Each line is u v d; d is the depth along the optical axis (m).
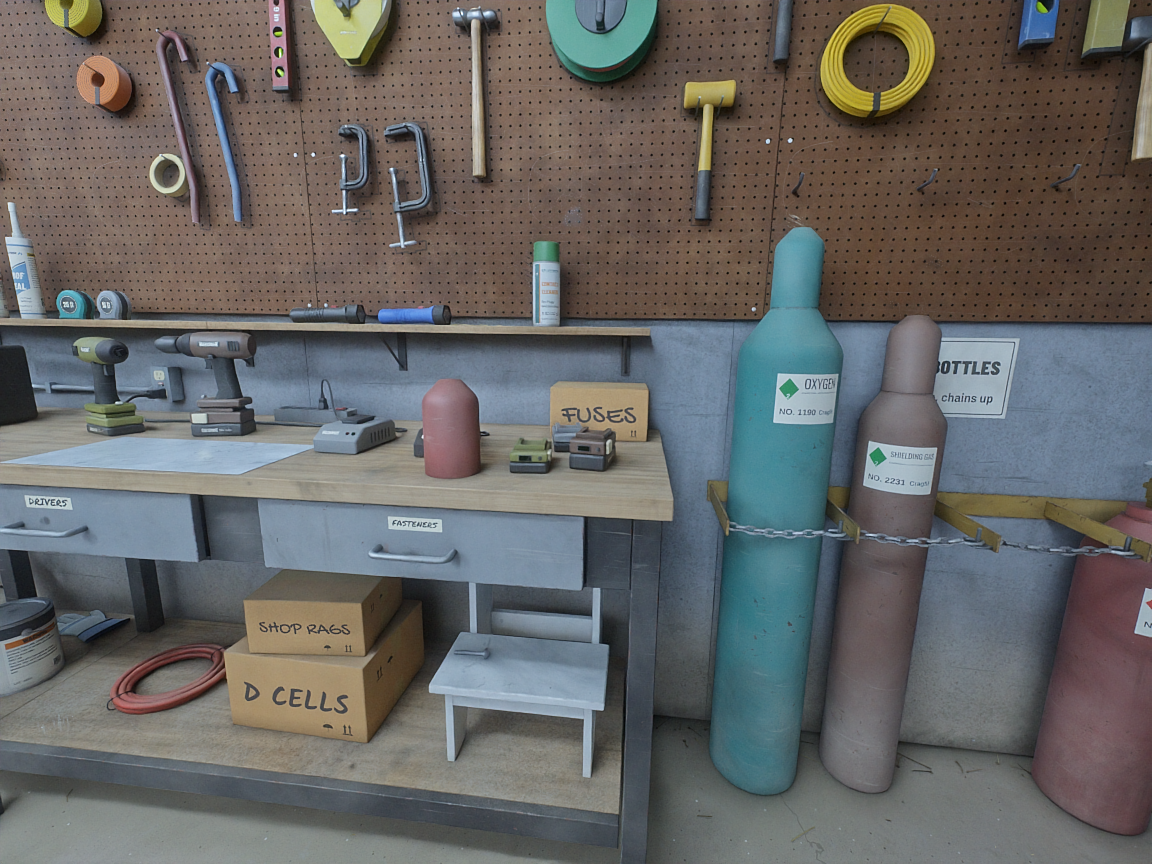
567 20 1.146
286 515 0.925
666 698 1.559
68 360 1.591
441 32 1.252
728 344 1.334
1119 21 1.042
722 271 1.277
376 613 1.249
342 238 1.382
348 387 1.491
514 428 1.382
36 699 1.329
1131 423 1.253
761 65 1.180
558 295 1.245
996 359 1.260
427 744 1.194
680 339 1.346
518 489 0.858
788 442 1.130
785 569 1.186
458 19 1.210
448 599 1.588
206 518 0.974
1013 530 1.336
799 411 1.112
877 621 1.236
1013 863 1.169
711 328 1.331
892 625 1.227
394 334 1.442
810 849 1.189
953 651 1.418
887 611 1.223
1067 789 1.280
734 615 1.272
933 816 1.276
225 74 1.303
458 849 1.176
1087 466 1.284
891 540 1.122
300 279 1.420
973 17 1.114
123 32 1.349
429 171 1.319
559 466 1.005
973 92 1.140
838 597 1.335
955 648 1.416
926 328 1.130
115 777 1.148
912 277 1.227
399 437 1.250
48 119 1.421
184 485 0.926
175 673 1.428
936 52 1.134
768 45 1.171
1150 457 1.262
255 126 1.353
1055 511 1.276
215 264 1.442
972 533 1.159
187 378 1.552
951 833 1.234
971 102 1.144
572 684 1.095
